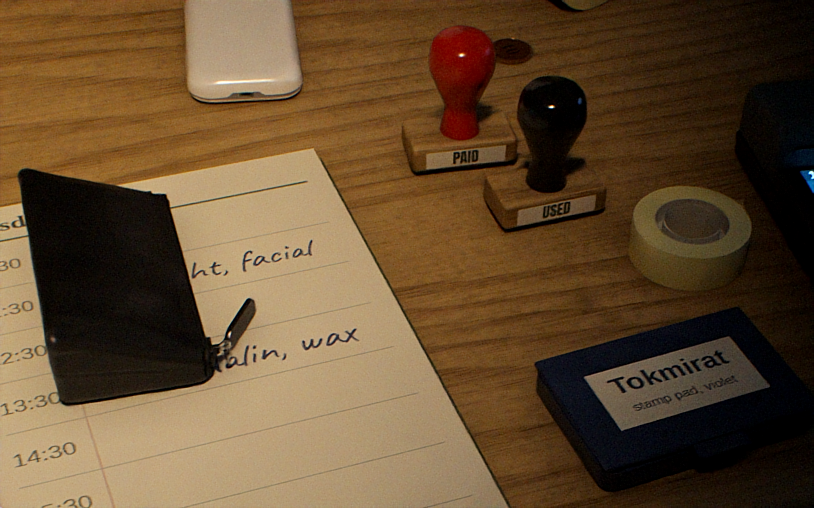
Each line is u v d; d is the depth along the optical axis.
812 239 0.686
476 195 0.735
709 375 0.628
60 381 0.596
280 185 0.716
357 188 0.735
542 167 0.702
